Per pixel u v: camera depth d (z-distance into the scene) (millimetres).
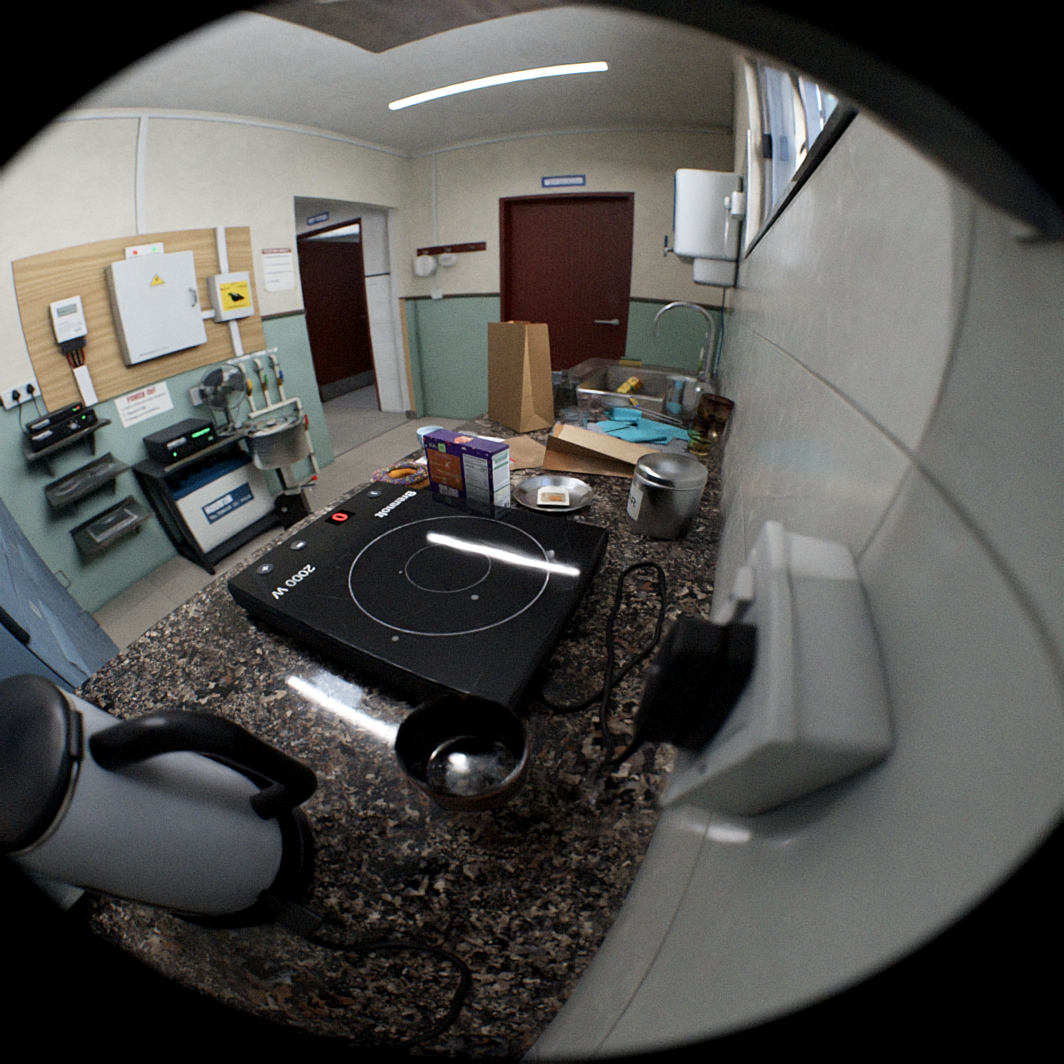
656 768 277
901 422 112
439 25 67
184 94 575
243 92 751
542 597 389
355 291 4041
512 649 333
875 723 72
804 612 112
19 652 239
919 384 99
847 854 52
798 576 127
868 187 107
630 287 2325
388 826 230
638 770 277
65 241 714
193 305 1355
